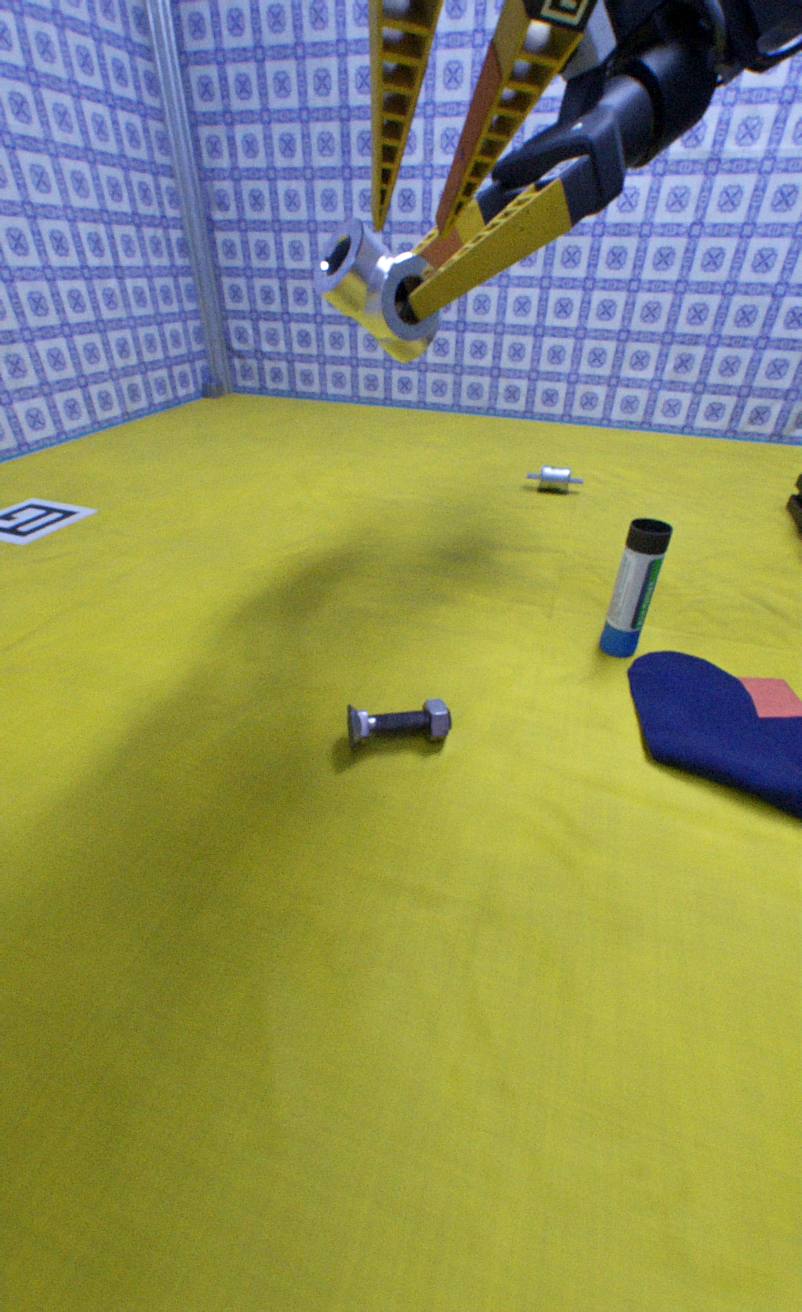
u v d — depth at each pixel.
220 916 0.234
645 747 0.319
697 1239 0.160
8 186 0.661
